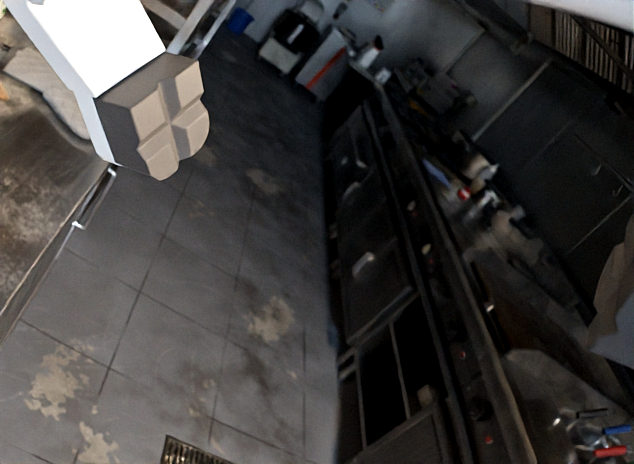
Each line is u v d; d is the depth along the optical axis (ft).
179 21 4.107
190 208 8.538
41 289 5.370
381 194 9.618
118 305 6.000
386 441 5.729
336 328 8.841
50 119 2.807
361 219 9.780
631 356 0.190
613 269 0.216
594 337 0.202
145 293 6.452
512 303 6.564
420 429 5.392
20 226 2.122
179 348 6.171
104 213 6.997
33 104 2.791
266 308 7.946
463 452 4.697
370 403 6.930
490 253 6.767
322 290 9.459
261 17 19.517
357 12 19.418
